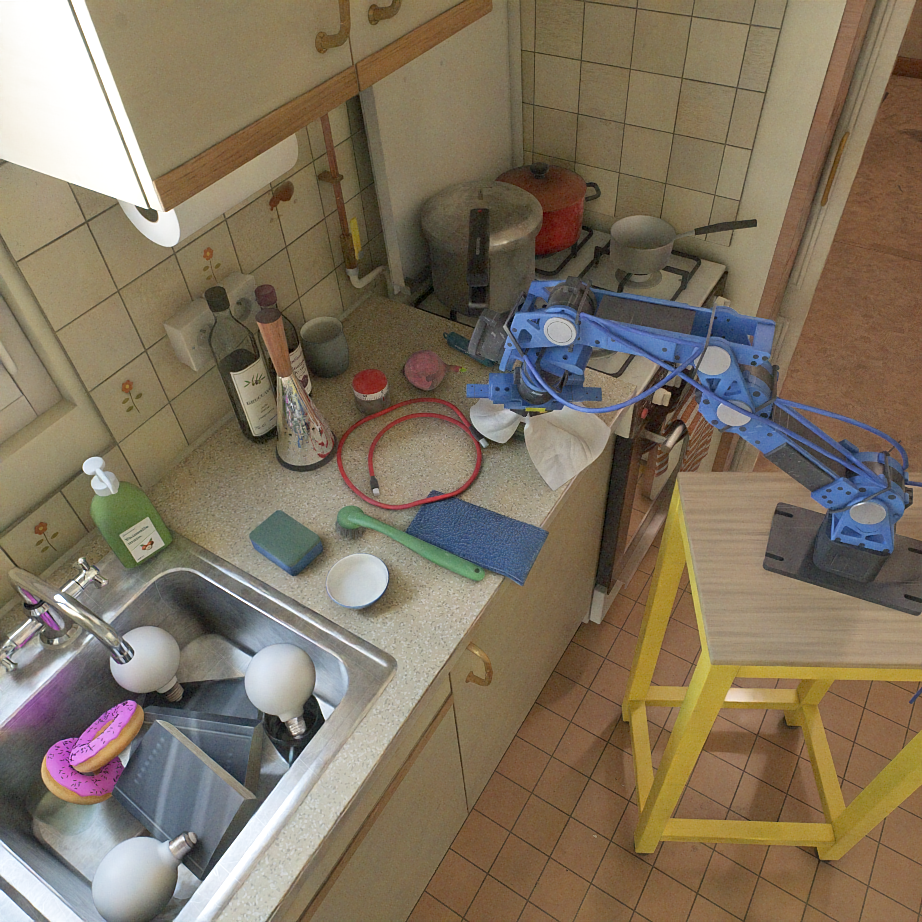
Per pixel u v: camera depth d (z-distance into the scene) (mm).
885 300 2944
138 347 1141
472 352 1030
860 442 2455
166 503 1233
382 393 1322
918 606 1034
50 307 996
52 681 1034
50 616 1028
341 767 931
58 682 1043
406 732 983
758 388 910
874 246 3187
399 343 1480
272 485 1248
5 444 1055
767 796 1739
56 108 701
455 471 1248
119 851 896
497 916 1604
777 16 1317
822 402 2586
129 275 1081
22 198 913
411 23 924
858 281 3034
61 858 1031
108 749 972
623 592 2121
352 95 877
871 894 1597
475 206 1434
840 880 1618
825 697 1889
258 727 1035
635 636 2028
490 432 1261
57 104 696
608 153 1655
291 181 1285
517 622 1384
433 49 1403
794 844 1565
